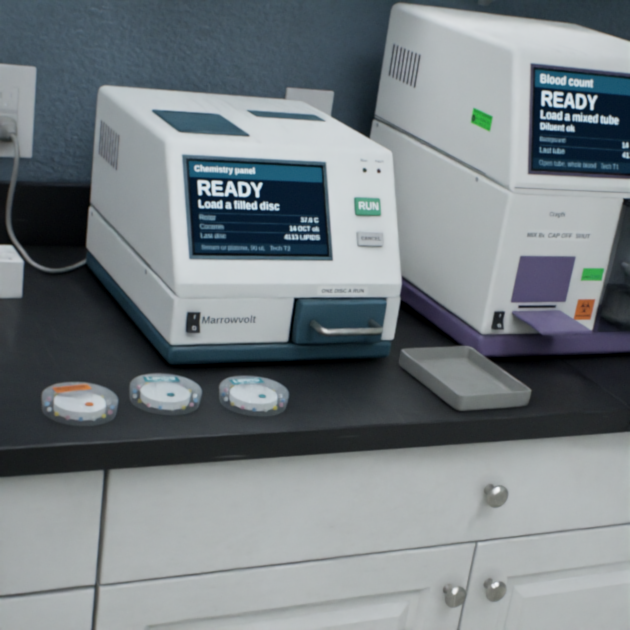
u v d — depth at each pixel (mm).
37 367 1458
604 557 1794
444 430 1524
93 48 1785
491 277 1667
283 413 1457
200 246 1482
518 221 1644
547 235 1675
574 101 1644
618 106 1679
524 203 1636
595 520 1754
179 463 1371
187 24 1833
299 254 1544
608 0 2147
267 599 1542
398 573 1624
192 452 1372
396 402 1543
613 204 1705
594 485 1723
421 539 1618
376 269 1596
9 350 1489
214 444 1381
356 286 1582
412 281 1844
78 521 1374
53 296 1674
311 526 1526
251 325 1536
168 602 1475
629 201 1788
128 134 1586
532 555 1725
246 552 1497
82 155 1842
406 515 1589
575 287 1735
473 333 1713
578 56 1641
